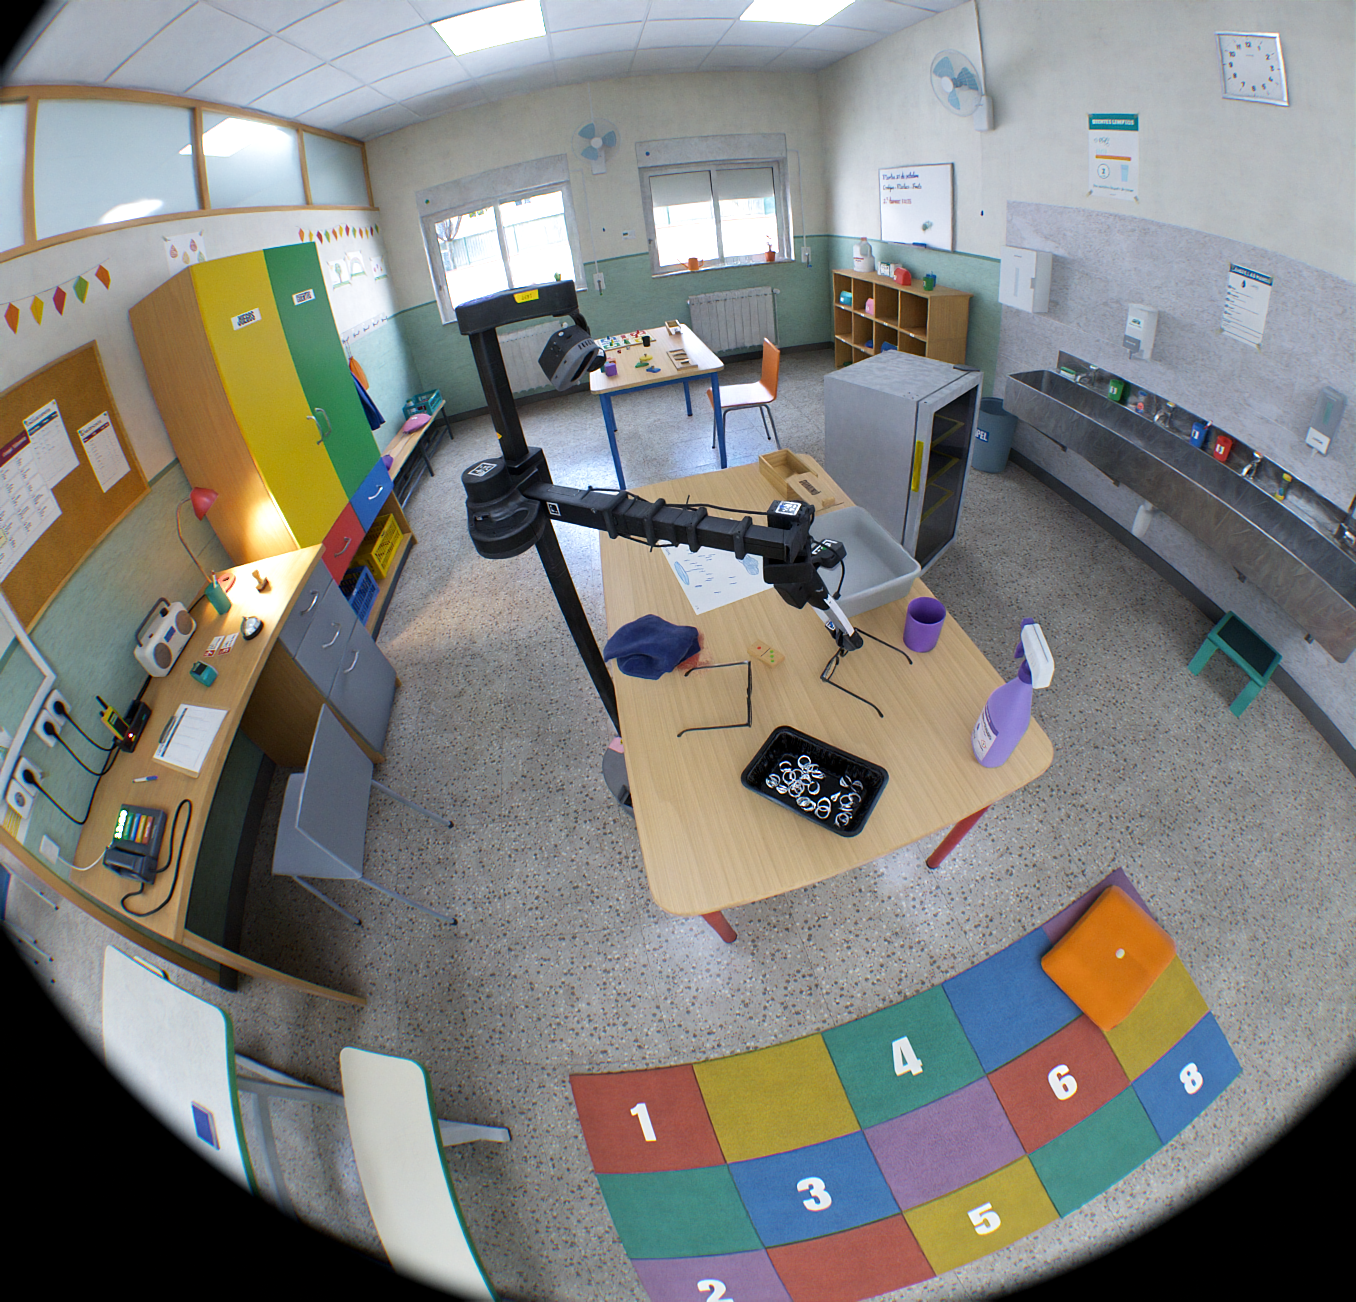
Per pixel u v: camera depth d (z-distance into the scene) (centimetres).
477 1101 46.1
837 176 388.4
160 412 100.7
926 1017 68.1
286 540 144.0
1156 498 144.3
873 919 95.7
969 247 265.8
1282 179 72.1
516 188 350.4
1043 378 225.9
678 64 307.2
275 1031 38.9
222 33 56.2
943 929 89.0
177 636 87.6
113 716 51.1
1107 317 184.5
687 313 451.7
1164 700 128.5
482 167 330.9
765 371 298.0
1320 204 60.9
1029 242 217.4
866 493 191.9
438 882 104.7
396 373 354.7
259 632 98.5
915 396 159.6
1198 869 73.8
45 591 39.9
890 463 176.2
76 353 54.6
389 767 139.2
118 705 60.7
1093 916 74.0
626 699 87.4
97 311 62.4
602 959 90.2
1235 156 87.2
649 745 78.6
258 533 138.2
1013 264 220.6
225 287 105.3
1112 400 186.9
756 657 93.0
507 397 80.7
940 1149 33.0
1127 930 65.9
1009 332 256.6
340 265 259.4
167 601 89.0
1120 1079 31.1
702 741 78.7
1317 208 62.9
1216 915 58.2
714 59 303.0
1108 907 73.9
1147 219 142.3
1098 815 103.4
